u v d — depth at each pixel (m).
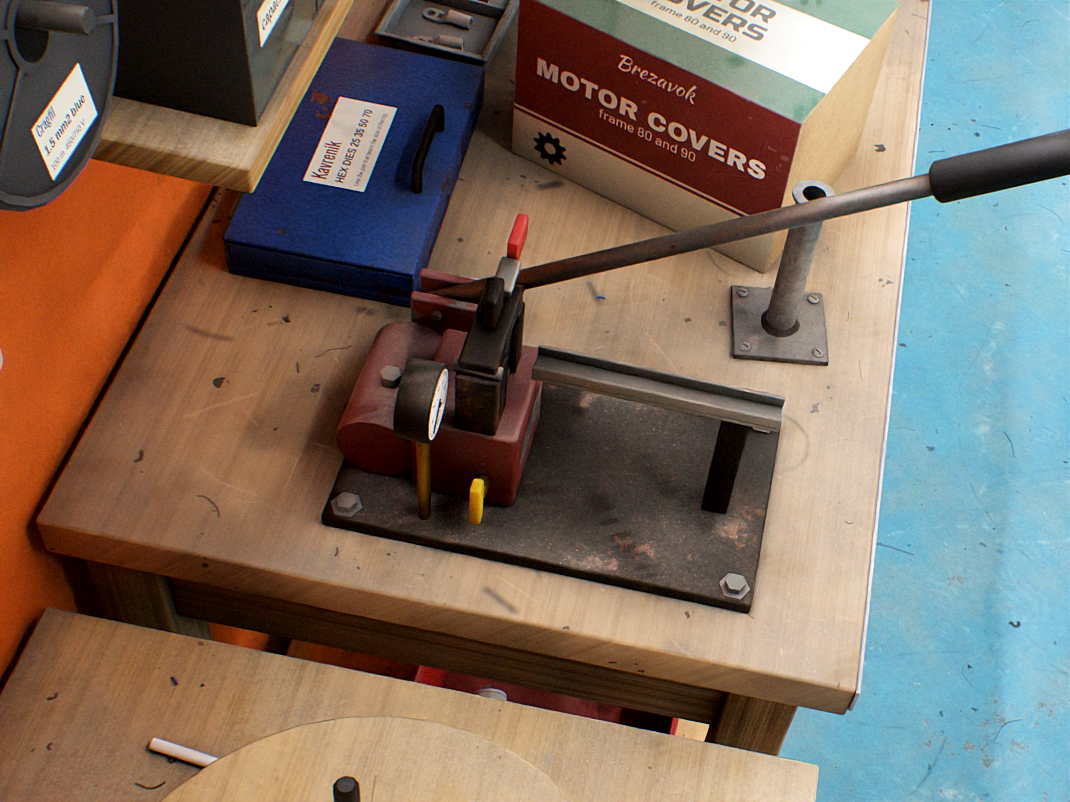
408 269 1.167
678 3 1.220
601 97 1.231
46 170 0.675
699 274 1.273
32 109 0.657
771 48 1.204
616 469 1.117
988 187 0.921
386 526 1.053
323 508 1.068
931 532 2.258
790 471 1.159
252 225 1.168
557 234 1.275
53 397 1.040
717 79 1.168
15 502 1.016
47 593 1.103
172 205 1.184
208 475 1.069
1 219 0.912
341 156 1.230
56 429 1.057
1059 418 2.445
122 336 1.140
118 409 1.091
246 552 1.035
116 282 1.106
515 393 1.040
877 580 2.187
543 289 1.233
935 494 2.304
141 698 1.042
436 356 1.051
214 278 1.182
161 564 1.045
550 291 1.233
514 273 1.002
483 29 1.420
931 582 2.201
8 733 1.011
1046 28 3.120
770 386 1.209
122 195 1.083
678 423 1.154
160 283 1.194
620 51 1.187
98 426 1.079
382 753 0.901
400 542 1.061
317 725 0.905
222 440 1.089
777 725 1.144
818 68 1.198
